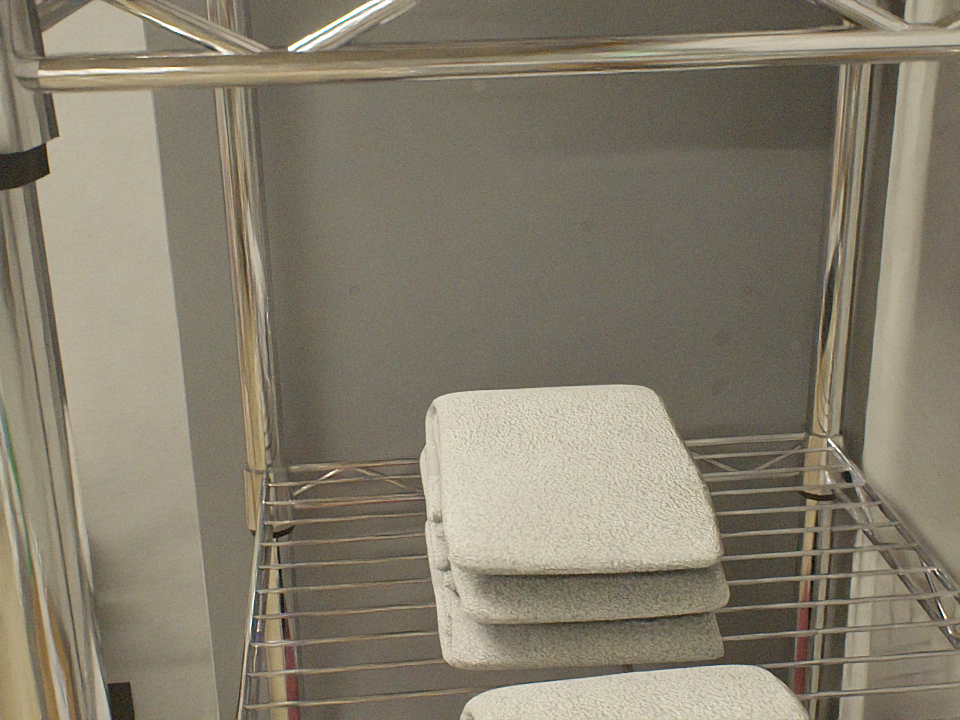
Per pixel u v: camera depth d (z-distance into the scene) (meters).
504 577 0.638
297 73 0.212
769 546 0.989
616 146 0.868
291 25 0.819
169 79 0.210
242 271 0.803
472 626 0.644
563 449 0.702
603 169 0.872
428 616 0.980
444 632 0.667
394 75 0.214
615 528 0.632
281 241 0.867
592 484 0.662
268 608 0.889
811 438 0.887
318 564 0.745
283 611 0.889
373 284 0.884
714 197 0.887
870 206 0.857
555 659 0.634
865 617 0.906
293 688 0.913
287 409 0.909
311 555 0.951
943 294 0.758
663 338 0.920
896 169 0.813
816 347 0.869
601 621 0.646
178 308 0.876
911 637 0.831
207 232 0.859
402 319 0.895
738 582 0.717
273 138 0.842
